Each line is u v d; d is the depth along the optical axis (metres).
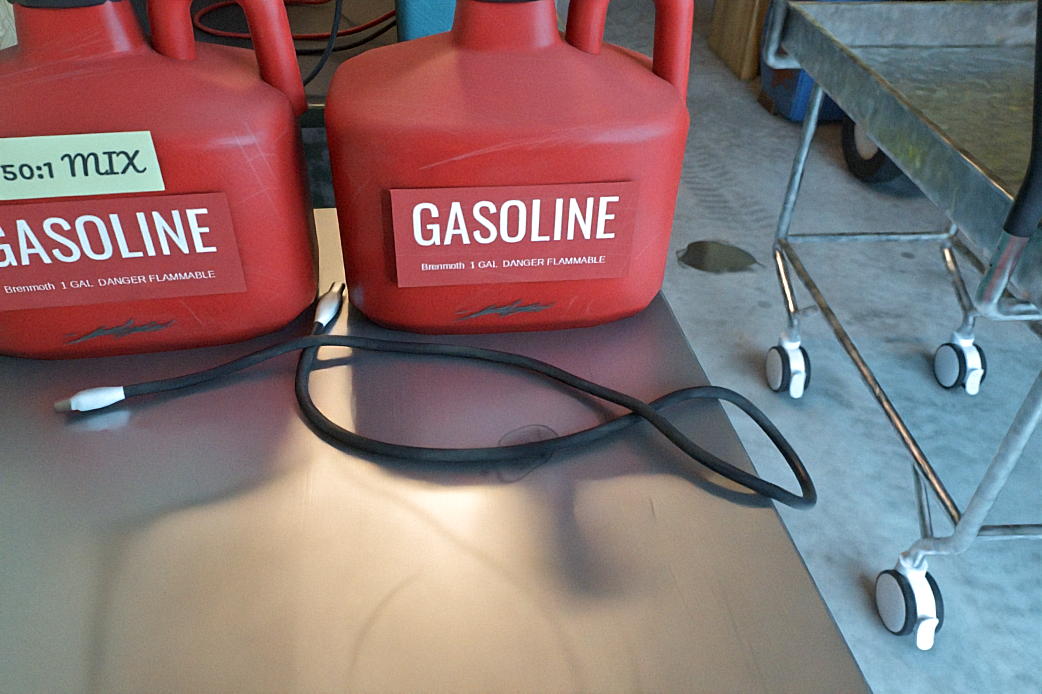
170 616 0.350
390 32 0.826
